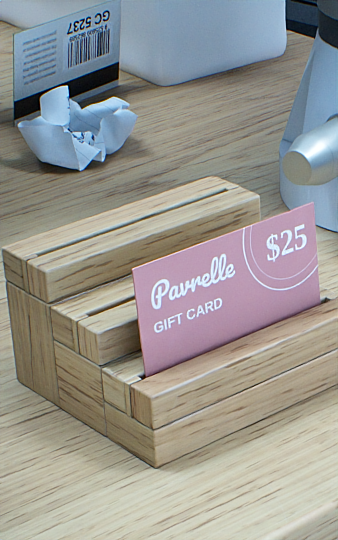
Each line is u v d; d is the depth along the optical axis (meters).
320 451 0.567
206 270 0.562
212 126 0.860
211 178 0.641
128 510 0.535
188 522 0.529
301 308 0.600
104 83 0.909
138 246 0.592
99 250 0.581
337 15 0.706
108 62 0.904
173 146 0.834
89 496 0.543
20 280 0.583
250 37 0.945
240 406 0.575
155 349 0.557
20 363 0.607
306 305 0.602
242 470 0.556
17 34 0.833
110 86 0.915
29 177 0.798
